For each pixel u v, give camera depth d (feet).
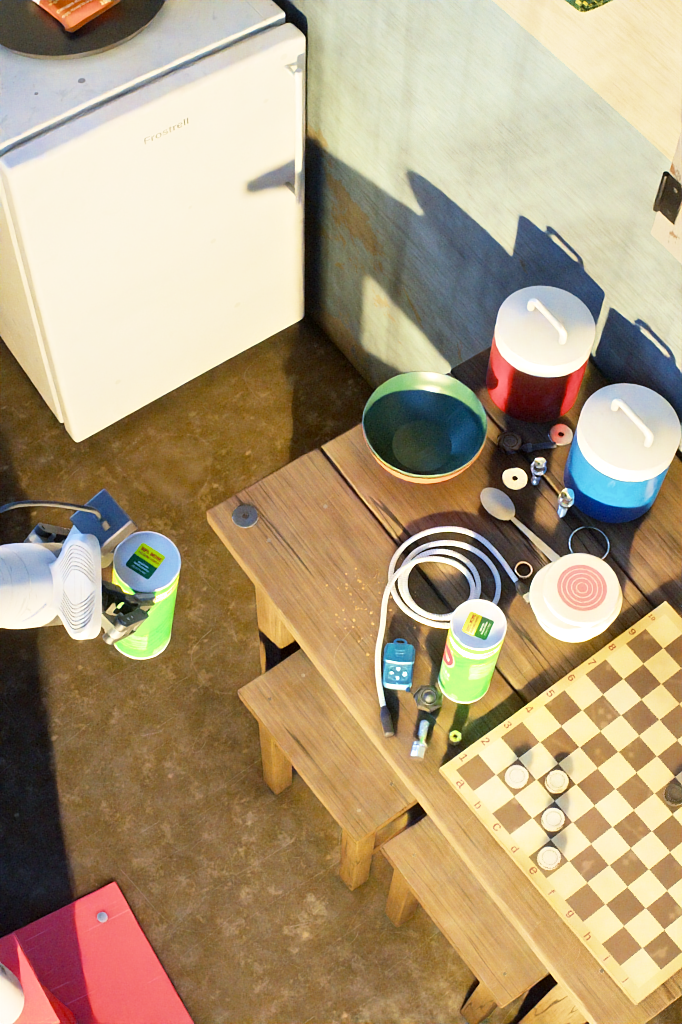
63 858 8.094
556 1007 6.344
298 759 6.931
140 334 8.750
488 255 7.310
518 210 6.803
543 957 5.534
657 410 6.188
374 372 9.513
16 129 7.094
